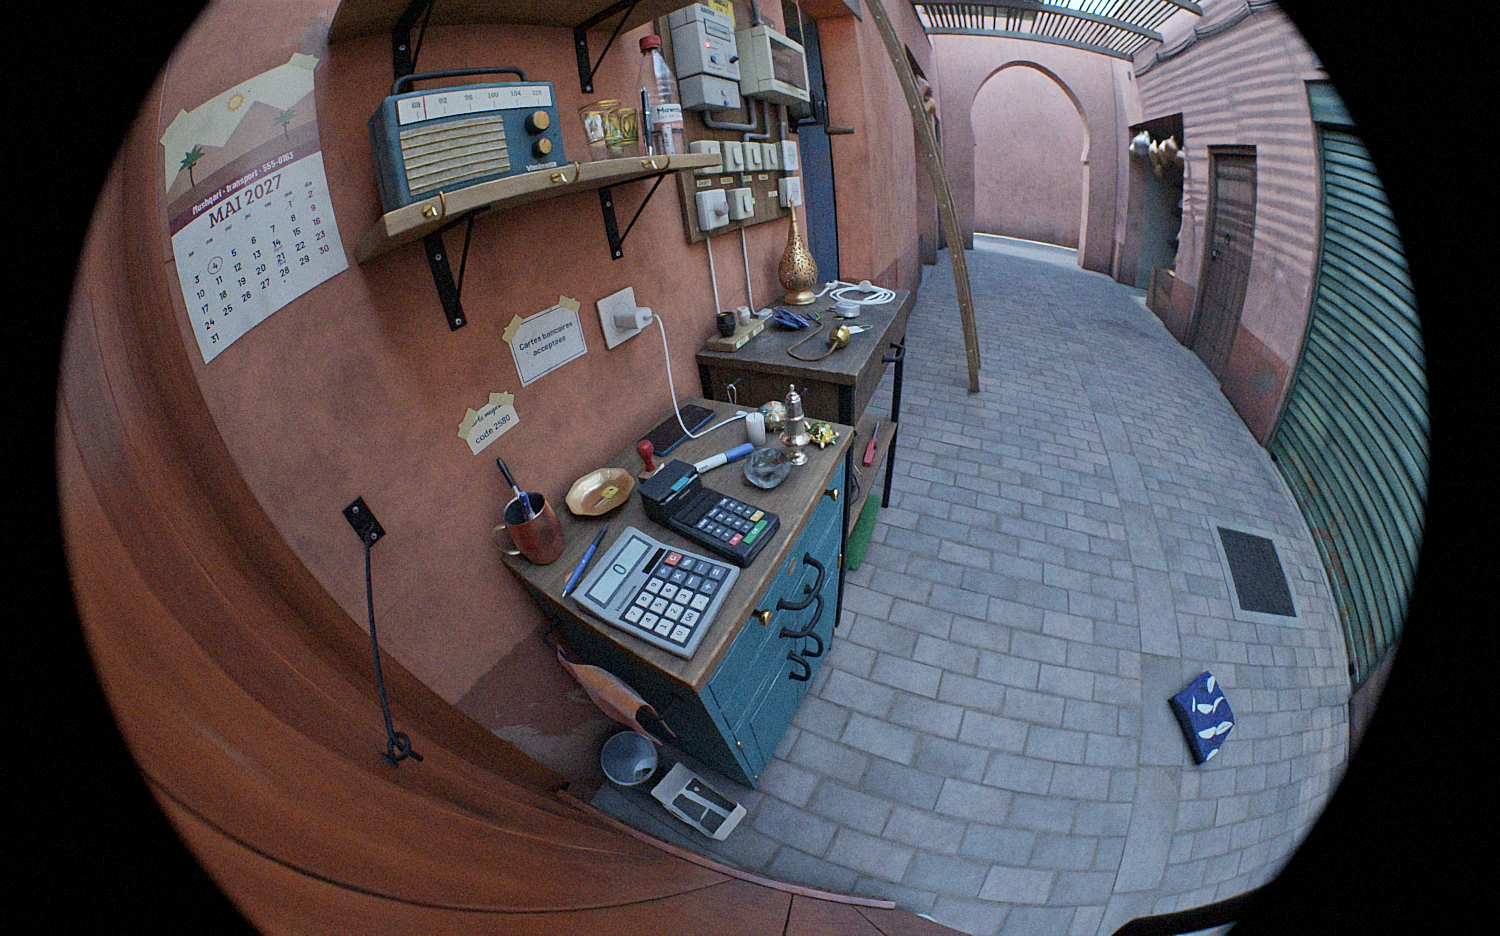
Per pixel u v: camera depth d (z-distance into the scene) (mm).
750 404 895
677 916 166
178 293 104
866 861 619
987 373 2420
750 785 793
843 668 1091
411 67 232
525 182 315
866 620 1210
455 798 186
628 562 493
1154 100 2059
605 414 701
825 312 1024
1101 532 1264
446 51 275
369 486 363
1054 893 373
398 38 210
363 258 279
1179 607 877
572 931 84
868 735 905
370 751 142
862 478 1170
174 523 69
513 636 584
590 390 660
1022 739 774
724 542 503
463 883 76
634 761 882
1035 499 1489
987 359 2576
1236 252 1488
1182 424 1671
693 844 704
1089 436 1753
